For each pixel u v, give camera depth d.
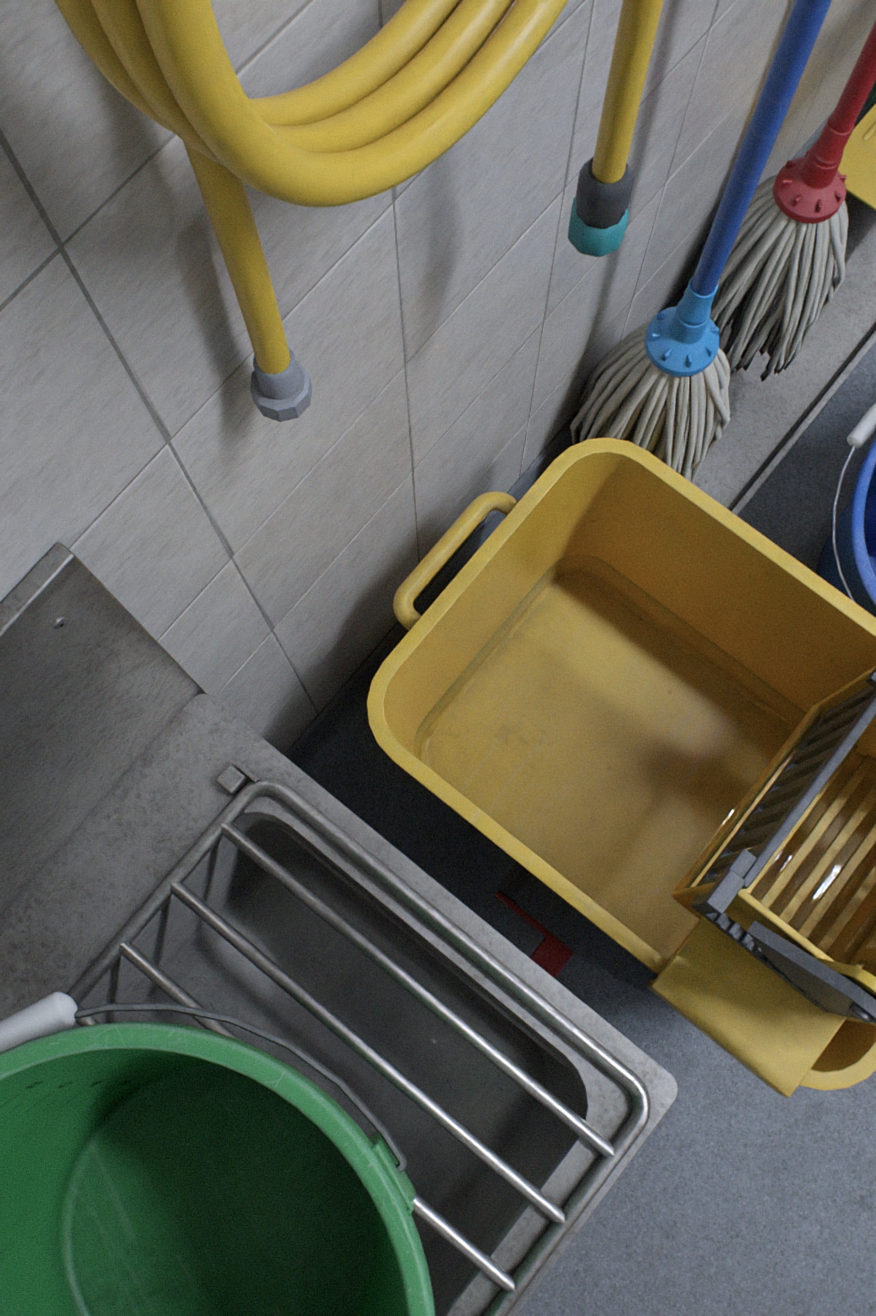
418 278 0.723
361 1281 0.739
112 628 0.654
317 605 1.011
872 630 1.008
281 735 1.216
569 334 1.119
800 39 0.739
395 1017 1.015
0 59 0.347
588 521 1.186
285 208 0.538
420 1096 0.774
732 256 1.265
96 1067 0.619
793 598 1.051
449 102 0.433
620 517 1.156
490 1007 0.994
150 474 0.600
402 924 0.816
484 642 1.232
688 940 0.939
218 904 0.994
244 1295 0.738
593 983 1.332
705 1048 1.315
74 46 0.368
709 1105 1.300
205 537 0.713
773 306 1.299
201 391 0.587
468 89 0.437
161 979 0.793
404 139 0.418
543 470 1.429
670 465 1.246
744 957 0.935
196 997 1.019
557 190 0.827
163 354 0.534
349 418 0.782
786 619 1.091
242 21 0.427
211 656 0.867
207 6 0.272
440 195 0.669
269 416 0.604
